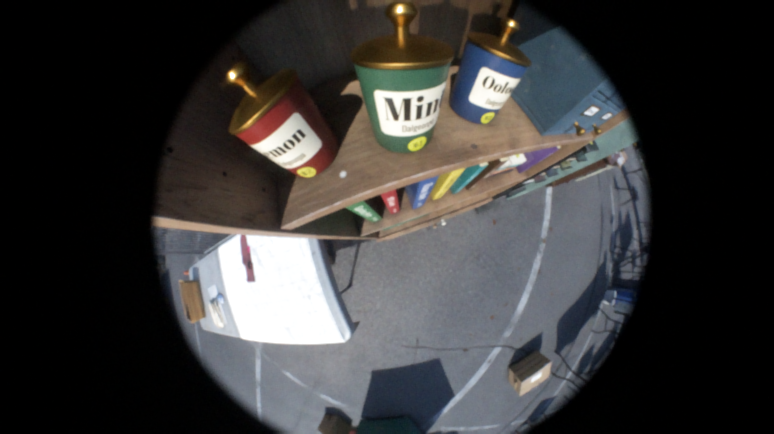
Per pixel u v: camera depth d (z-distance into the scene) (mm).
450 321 1058
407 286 1125
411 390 905
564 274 1059
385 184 134
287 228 137
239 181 84
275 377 868
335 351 1009
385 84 63
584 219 1158
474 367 938
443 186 337
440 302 1094
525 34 64
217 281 429
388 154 139
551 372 766
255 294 425
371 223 451
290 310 418
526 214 1199
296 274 443
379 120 97
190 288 331
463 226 1197
